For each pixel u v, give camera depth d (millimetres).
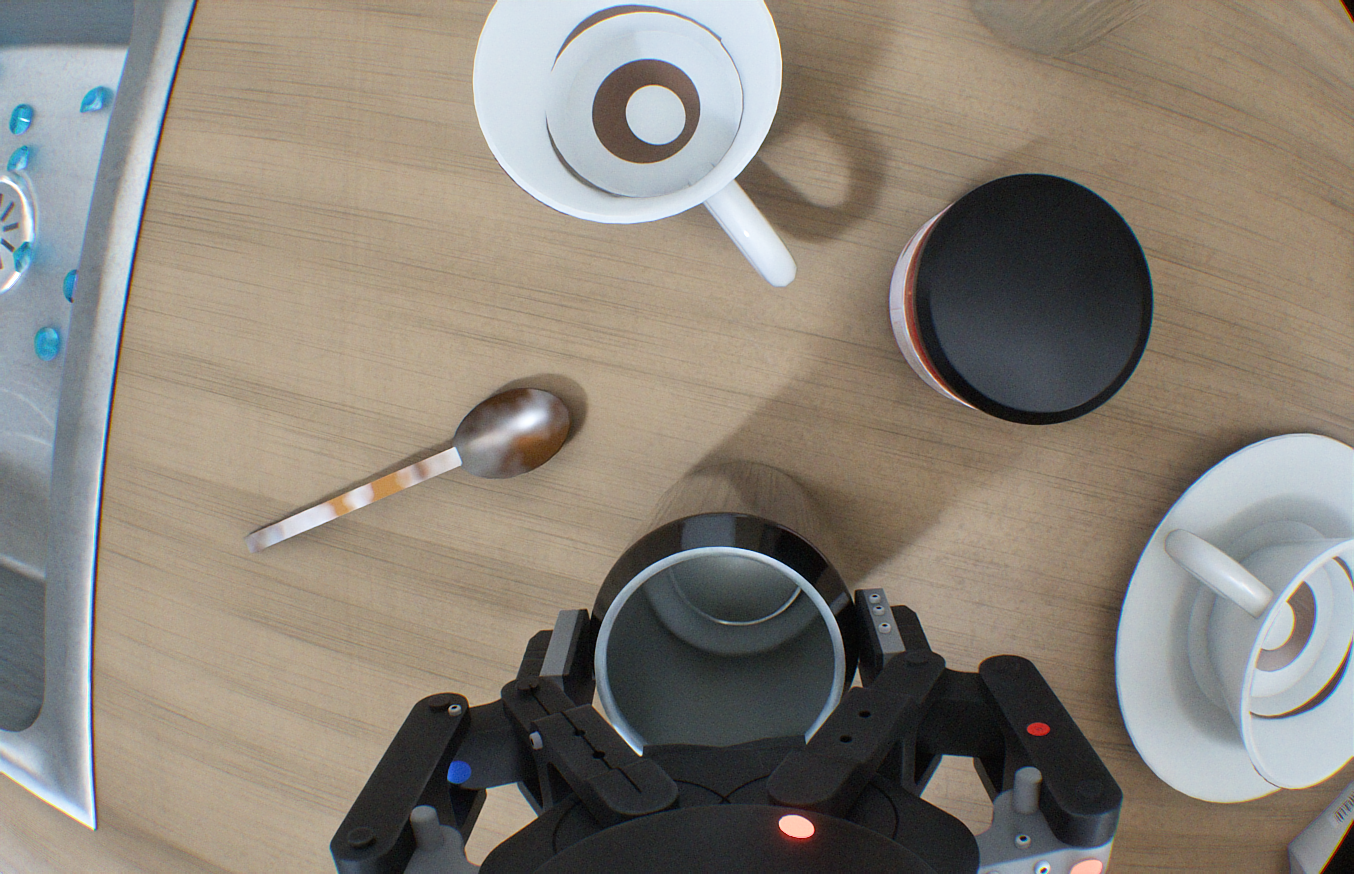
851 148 331
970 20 322
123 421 370
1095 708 337
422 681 364
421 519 359
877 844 127
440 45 343
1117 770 338
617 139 333
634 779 167
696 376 343
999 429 334
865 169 331
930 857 150
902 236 332
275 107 352
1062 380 253
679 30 325
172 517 371
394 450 358
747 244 281
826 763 166
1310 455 306
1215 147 315
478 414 346
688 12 309
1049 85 321
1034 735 177
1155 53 315
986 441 334
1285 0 304
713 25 306
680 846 122
